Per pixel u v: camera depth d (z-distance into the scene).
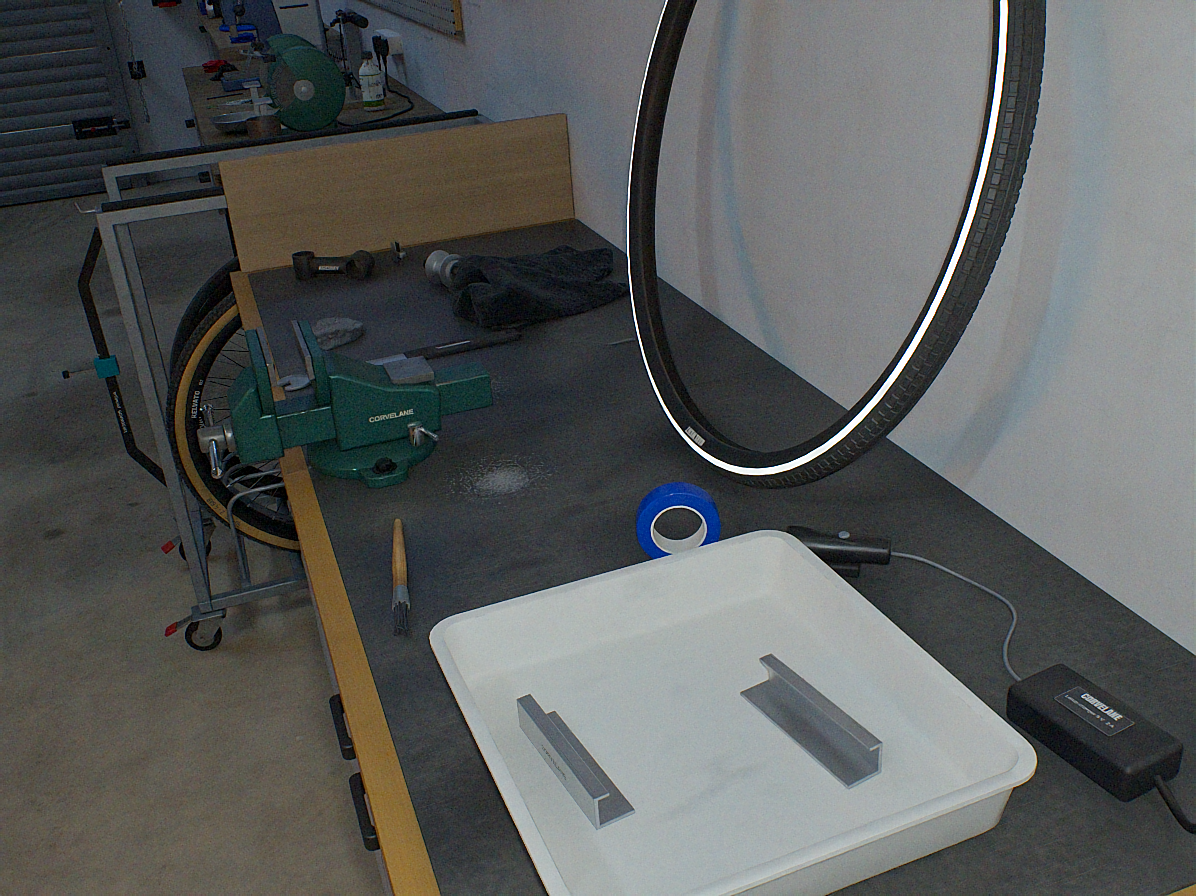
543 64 2.211
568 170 2.184
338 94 2.742
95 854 1.975
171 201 2.089
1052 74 0.941
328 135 2.546
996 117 0.856
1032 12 0.844
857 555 1.040
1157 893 0.719
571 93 2.092
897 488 1.194
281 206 2.033
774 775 0.829
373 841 0.915
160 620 2.604
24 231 5.882
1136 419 0.934
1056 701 0.836
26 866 1.961
